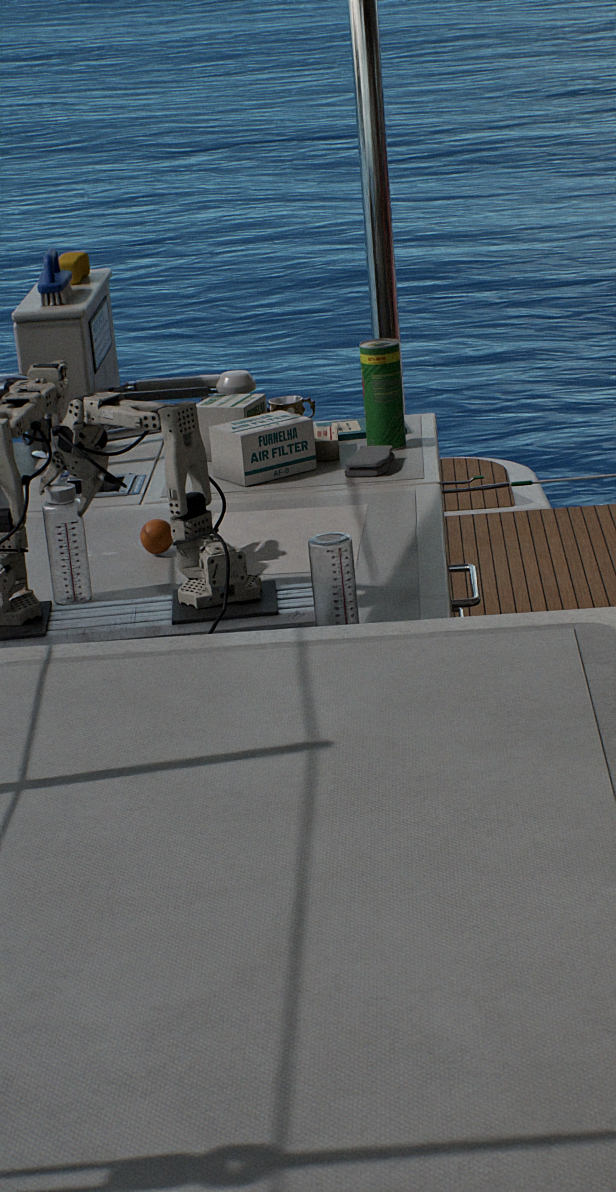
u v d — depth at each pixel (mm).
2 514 2985
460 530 9398
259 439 3688
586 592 8486
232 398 3887
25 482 2985
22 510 2985
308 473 3745
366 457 3713
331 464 3789
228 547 2949
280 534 3413
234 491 3677
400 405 3831
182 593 2968
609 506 9550
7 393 3092
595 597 8421
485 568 8872
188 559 3011
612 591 8472
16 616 2939
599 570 8728
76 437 3046
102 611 2992
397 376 3814
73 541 3132
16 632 2918
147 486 3775
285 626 2936
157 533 3335
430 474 3680
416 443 3875
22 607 2959
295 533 3412
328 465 3784
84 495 3107
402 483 3643
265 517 3510
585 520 9384
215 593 2947
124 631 2921
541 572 8764
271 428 3698
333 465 3781
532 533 9270
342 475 3715
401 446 3849
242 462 3682
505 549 9090
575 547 9037
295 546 3346
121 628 2920
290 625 2936
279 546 3353
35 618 2968
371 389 3813
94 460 3070
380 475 3695
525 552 9029
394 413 3825
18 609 2952
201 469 2987
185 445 2974
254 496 3652
